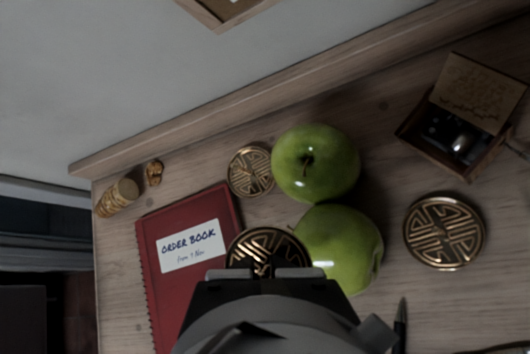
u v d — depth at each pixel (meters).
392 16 0.358
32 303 1.819
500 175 0.317
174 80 0.431
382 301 0.353
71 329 1.941
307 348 0.098
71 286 2.011
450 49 0.361
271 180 0.445
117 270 0.575
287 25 0.359
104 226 0.612
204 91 0.459
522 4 0.324
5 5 0.307
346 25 0.365
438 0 0.341
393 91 0.387
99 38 0.355
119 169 0.619
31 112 0.469
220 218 0.471
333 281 0.196
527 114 0.314
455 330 0.314
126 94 0.450
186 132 0.515
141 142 0.537
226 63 0.409
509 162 0.315
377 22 0.364
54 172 0.664
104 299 0.578
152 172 0.561
